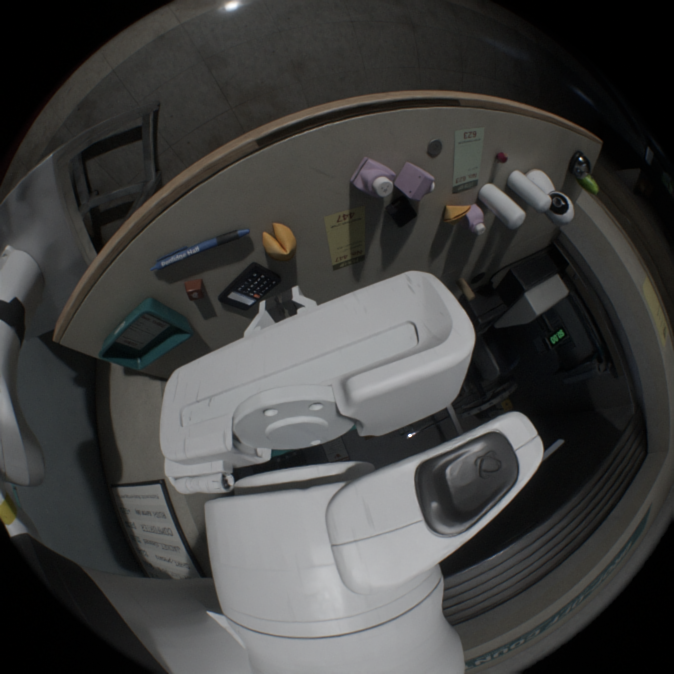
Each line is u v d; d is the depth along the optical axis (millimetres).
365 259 384
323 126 157
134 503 350
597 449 832
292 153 176
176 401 121
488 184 274
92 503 290
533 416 2645
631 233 400
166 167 611
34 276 127
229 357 129
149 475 381
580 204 354
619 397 923
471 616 200
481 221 321
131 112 184
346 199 255
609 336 968
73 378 439
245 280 306
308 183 217
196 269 259
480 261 544
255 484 64
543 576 180
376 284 129
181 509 340
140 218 157
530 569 229
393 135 181
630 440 238
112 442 442
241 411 87
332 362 107
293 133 155
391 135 181
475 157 222
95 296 192
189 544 307
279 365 112
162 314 257
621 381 898
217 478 93
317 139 169
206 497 406
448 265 505
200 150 630
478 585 279
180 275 254
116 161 422
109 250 161
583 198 356
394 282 125
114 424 459
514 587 212
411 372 78
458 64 381
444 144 199
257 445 113
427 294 110
